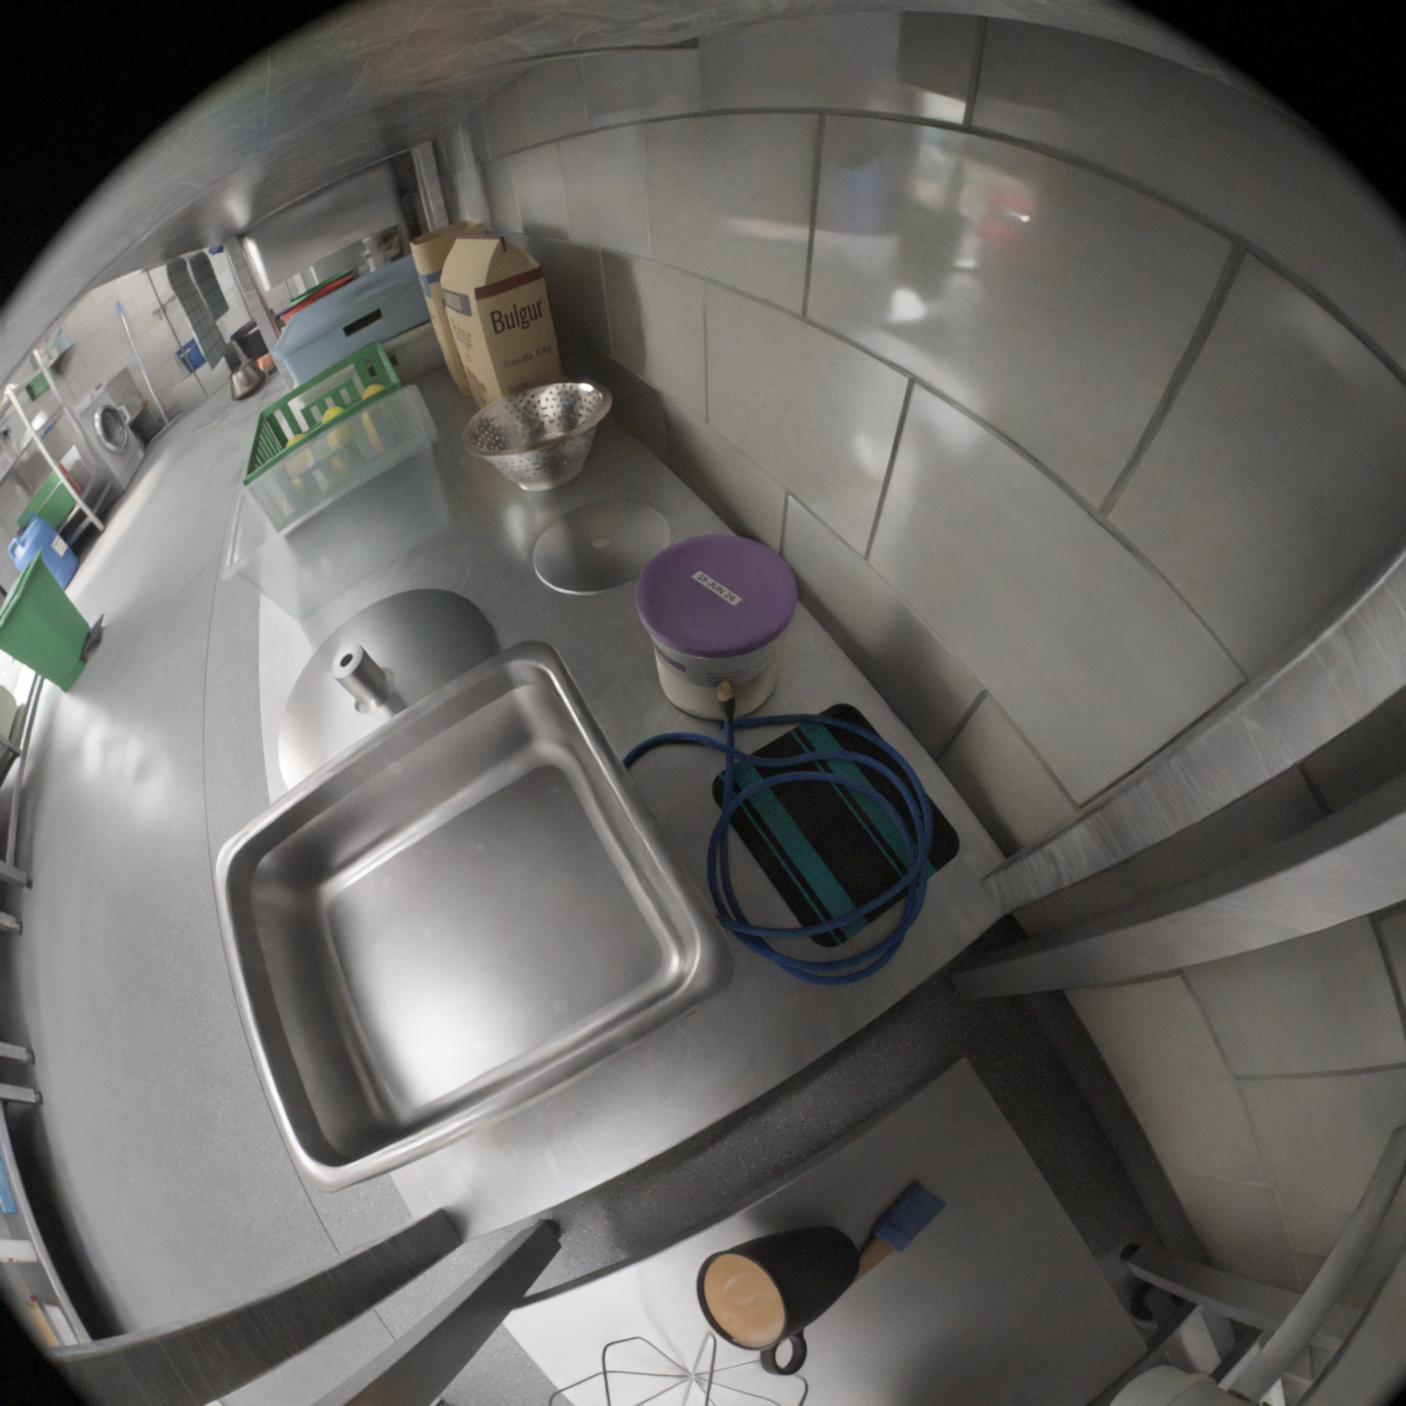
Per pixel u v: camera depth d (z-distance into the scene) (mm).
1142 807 251
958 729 504
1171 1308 346
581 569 578
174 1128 474
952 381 276
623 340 607
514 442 642
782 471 512
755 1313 257
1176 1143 402
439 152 587
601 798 398
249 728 757
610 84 205
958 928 441
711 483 660
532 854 397
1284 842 185
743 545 438
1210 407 145
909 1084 586
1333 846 137
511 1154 365
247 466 522
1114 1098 499
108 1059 487
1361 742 148
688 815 476
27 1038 423
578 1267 490
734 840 468
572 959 370
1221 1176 337
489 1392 390
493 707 366
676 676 459
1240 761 179
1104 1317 298
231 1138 493
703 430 592
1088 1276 323
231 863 287
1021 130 94
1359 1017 172
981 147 121
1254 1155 284
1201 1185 369
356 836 369
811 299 317
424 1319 248
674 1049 404
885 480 397
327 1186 213
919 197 180
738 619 409
